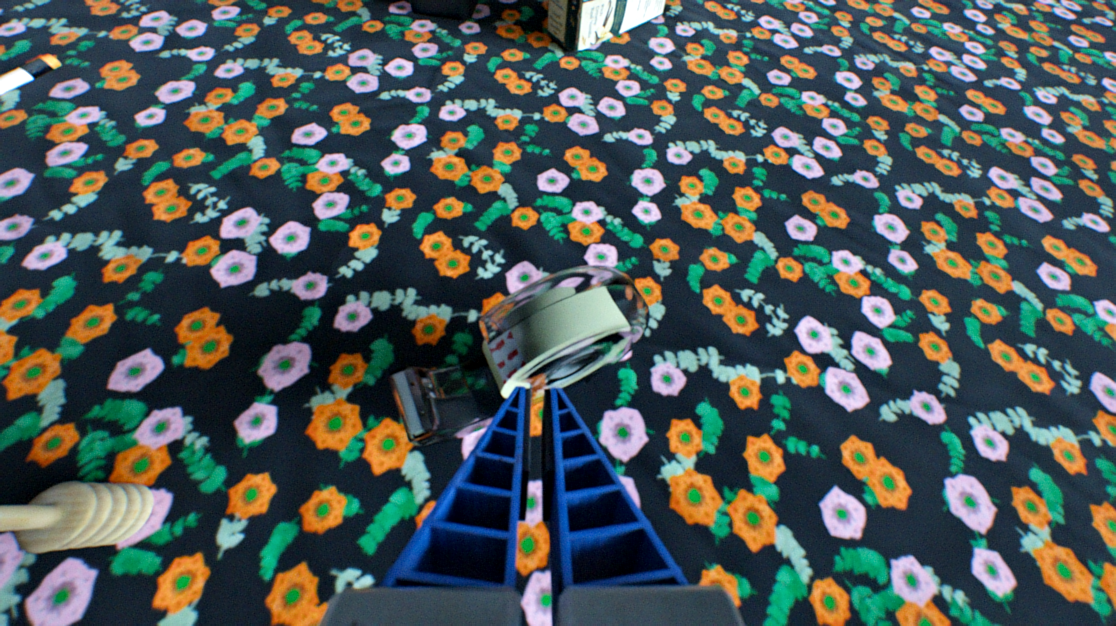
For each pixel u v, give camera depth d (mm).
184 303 186
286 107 253
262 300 190
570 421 105
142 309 183
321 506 152
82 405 162
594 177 245
